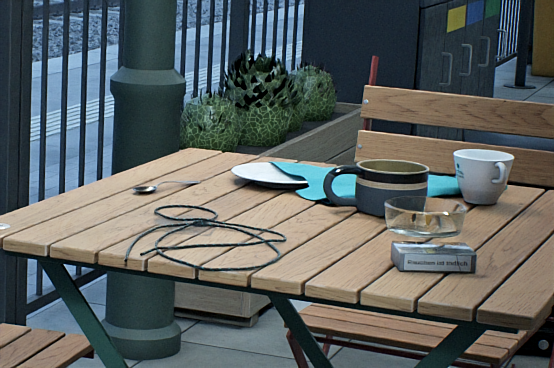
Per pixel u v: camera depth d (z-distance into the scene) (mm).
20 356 2336
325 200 2171
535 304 1689
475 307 1680
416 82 5396
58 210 2055
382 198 2079
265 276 1764
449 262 1807
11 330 2462
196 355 3883
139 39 3724
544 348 3956
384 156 2846
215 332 4079
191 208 2102
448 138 5920
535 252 1925
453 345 1766
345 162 4768
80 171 4028
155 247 1850
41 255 1880
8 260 3657
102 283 4509
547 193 2285
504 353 2445
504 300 1701
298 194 2212
